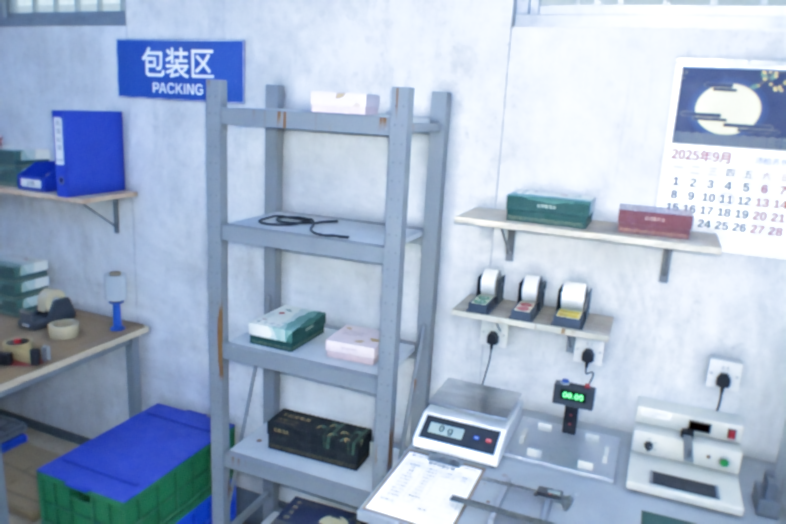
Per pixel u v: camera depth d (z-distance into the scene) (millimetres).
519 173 2008
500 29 1946
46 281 2837
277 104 2237
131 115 2560
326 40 2173
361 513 1556
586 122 1902
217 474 2249
